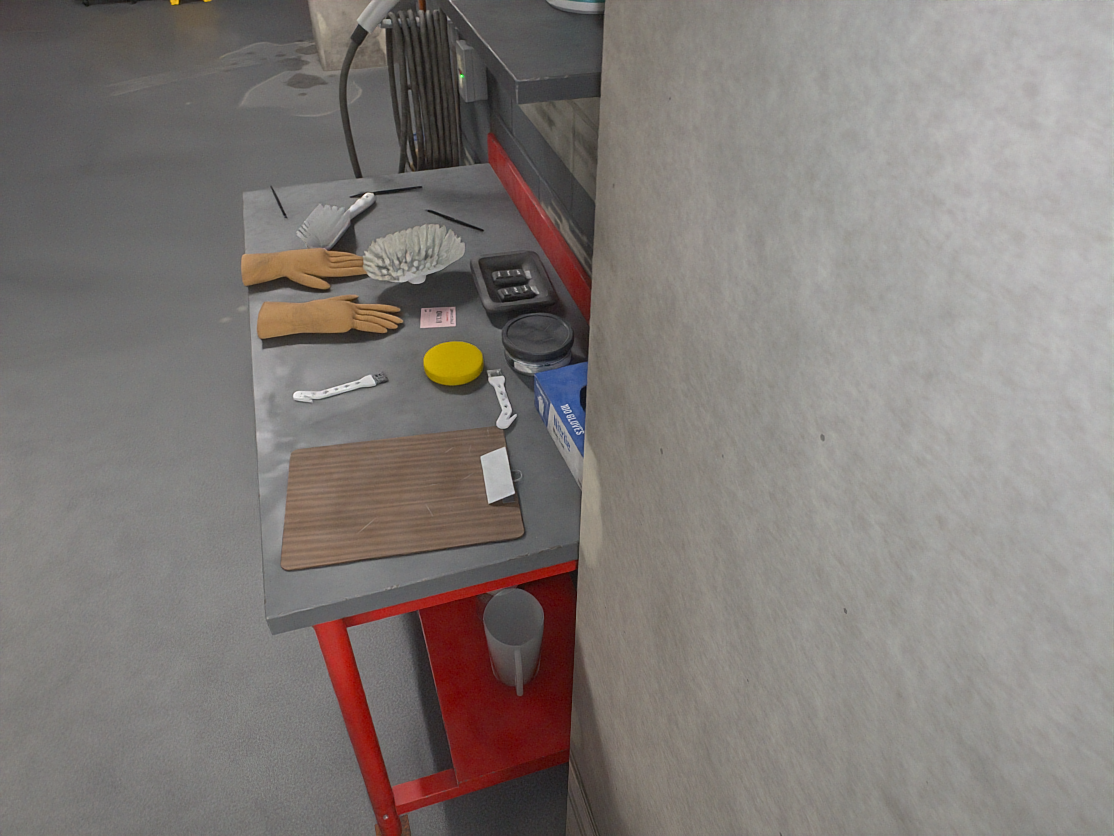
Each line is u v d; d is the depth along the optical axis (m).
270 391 1.285
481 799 1.662
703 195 0.464
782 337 0.411
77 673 1.867
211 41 5.563
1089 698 0.269
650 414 0.618
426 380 1.313
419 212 1.765
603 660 0.923
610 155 0.593
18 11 6.054
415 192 1.841
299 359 1.351
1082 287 0.241
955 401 0.302
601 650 0.923
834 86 0.333
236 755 1.725
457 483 1.131
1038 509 0.274
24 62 5.162
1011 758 0.310
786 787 0.513
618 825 1.019
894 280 0.321
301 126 4.418
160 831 1.604
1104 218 0.230
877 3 0.300
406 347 1.382
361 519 1.077
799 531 0.433
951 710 0.339
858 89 0.320
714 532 0.544
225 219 3.579
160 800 1.650
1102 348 0.239
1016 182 0.257
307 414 1.244
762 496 0.466
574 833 1.371
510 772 1.521
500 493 1.106
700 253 0.482
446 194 1.835
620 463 0.716
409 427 1.224
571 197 1.444
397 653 1.920
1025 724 0.299
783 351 0.413
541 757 1.524
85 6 6.188
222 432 2.507
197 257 3.322
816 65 0.342
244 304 3.060
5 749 1.727
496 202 1.808
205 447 2.454
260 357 1.353
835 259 0.356
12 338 2.868
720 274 0.463
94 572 2.088
